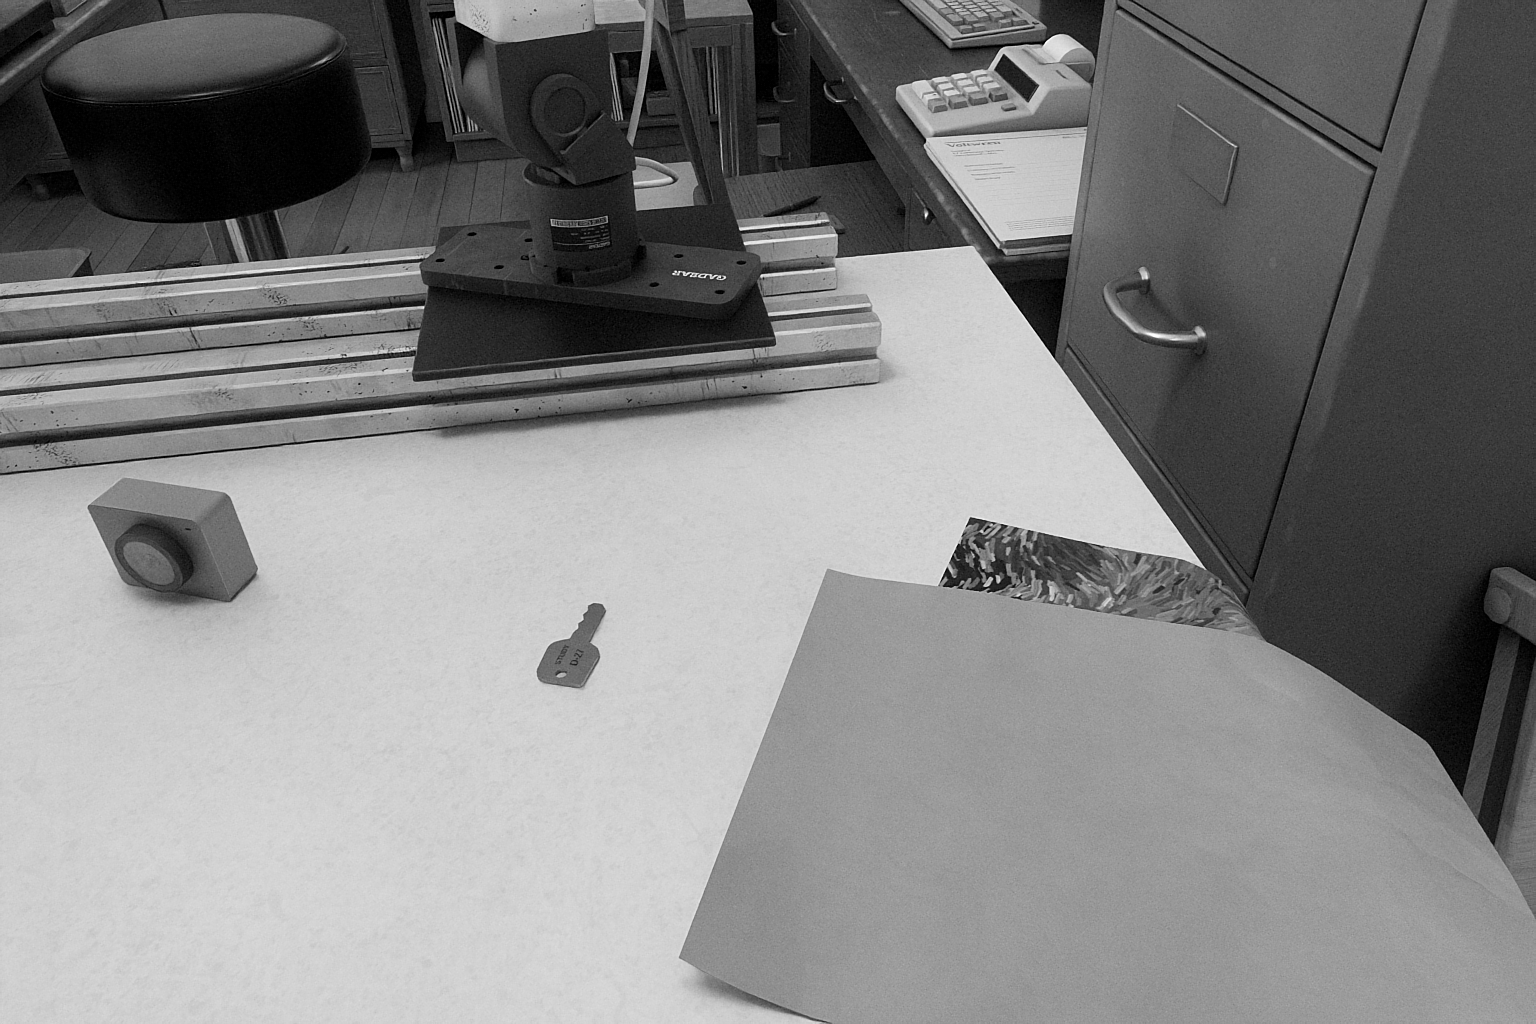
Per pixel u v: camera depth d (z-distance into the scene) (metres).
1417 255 0.632
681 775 0.445
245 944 0.392
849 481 0.599
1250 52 0.727
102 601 0.538
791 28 2.161
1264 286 0.740
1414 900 0.389
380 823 0.431
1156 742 0.450
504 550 0.560
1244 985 0.369
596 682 0.487
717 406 0.662
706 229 0.749
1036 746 0.450
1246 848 0.410
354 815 0.434
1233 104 0.753
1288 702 0.463
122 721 0.476
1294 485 0.731
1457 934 0.378
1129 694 0.471
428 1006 0.372
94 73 1.377
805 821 0.423
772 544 0.559
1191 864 0.406
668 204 2.448
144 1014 0.372
